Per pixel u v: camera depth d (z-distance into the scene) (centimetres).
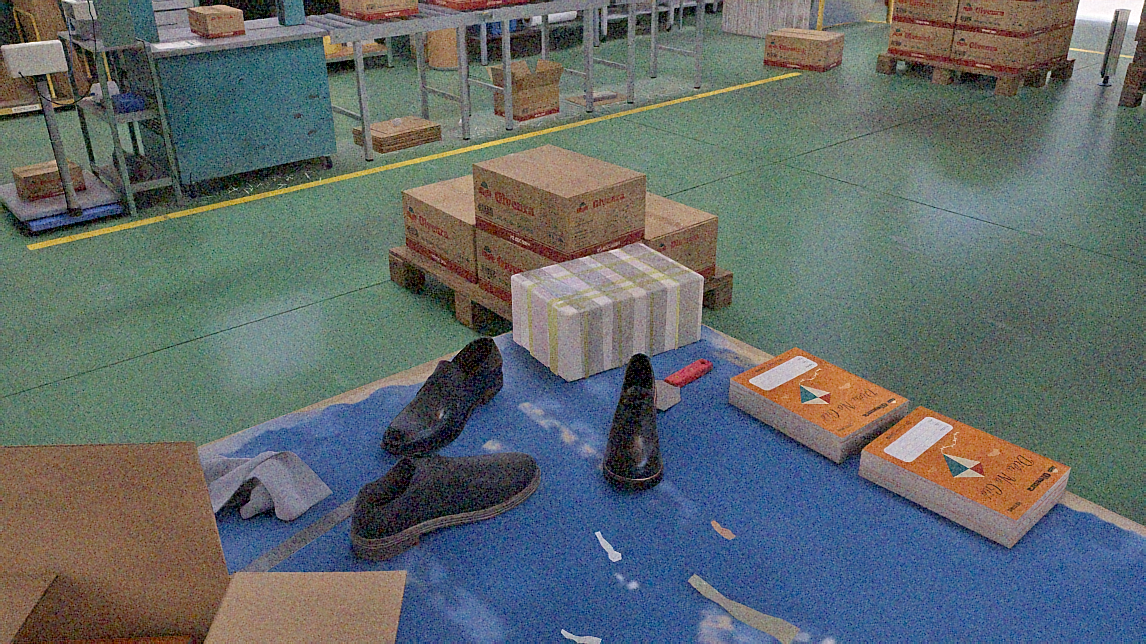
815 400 161.1
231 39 488.8
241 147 505.0
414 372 180.7
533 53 834.2
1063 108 650.9
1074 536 137.3
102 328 367.5
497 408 168.9
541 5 596.9
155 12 657.4
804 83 724.8
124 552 101.1
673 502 144.6
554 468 152.6
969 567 131.5
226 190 511.6
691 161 552.6
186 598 104.5
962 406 313.1
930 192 501.1
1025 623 122.2
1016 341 353.1
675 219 360.5
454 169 542.2
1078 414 308.5
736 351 187.1
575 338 173.2
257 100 502.0
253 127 505.5
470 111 645.3
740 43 867.4
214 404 317.4
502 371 174.7
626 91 706.8
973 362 339.2
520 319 186.7
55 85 672.4
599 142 588.6
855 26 938.6
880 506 143.5
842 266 415.8
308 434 161.9
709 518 141.2
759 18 884.0
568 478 150.2
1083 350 346.6
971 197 493.6
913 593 127.1
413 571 131.4
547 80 633.9
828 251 431.0
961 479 141.3
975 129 607.2
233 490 141.1
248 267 419.1
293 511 139.6
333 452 157.1
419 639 120.3
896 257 424.2
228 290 397.8
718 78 742.5
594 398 171.7
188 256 430.6
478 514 140.1
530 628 121.8
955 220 464.4
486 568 131.8
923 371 333.7
